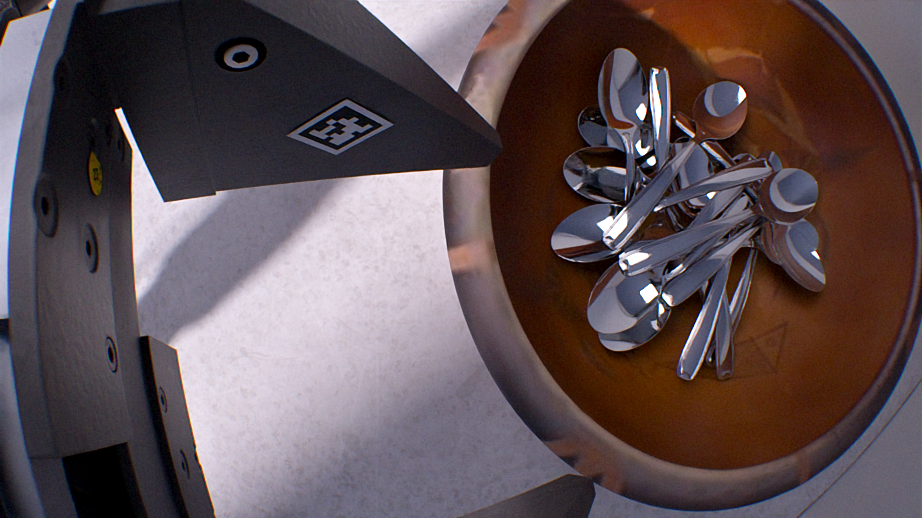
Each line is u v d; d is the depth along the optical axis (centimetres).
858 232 30.8
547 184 36.8
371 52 8.1
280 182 11.1
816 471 22.2
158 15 5.0
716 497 22.5
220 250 42.5
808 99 32.4
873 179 28.9
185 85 6.6
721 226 31.9
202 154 8.8
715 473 23.0
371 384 40.4
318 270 41.8
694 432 29.1
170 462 6.8
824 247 33.8
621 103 35.8
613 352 35.1
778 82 33.7
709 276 32.3
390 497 39.0
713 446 27.2
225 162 9.4
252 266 42.1
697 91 37.9
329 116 8.9
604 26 32.7
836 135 31.5
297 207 42.6
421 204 42.1
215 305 41.9
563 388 26.3
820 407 26.0
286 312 41.5
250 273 42.1
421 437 39.6
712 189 33.0
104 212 5.7
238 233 42.6
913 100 31.3
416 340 40.7
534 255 34.8
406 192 42.3
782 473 22.3
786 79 33.0
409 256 41.6
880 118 26.2
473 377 40.1
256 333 41.4
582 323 35.5
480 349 24.7
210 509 8.4
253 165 9.9
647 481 22.9
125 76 5.8
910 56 28.8
